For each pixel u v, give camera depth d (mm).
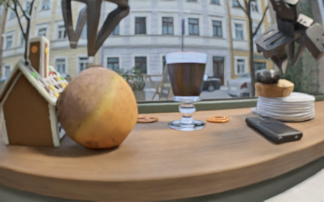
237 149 244
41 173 164
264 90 390
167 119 448
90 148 255
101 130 220
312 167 267
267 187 247
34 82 218
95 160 216
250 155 219
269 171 205
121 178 178
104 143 235
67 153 229
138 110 518
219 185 194
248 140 275
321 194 171
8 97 218
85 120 210
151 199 183
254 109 482
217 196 232
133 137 314
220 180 193
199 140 293
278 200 198
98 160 217
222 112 514
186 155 236
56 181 166
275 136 246
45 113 240
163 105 527
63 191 168
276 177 248
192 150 253
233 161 208
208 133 328
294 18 240
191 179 187
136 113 267
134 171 193
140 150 256
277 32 294
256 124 320
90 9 178
